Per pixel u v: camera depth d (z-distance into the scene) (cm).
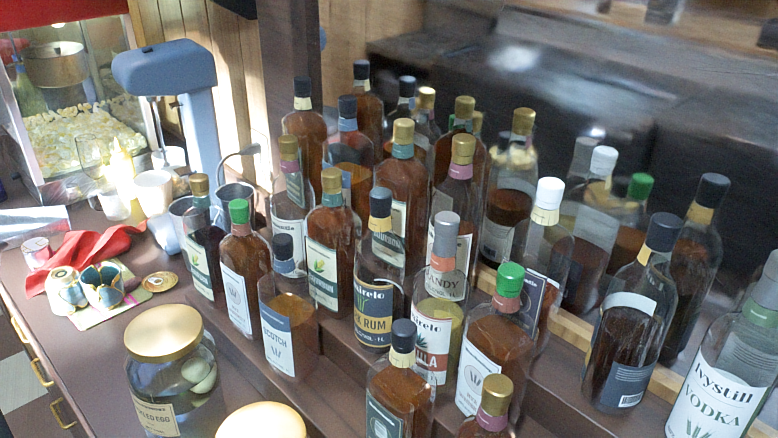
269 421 78.1
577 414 80.7
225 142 164.0
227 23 138.8
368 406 82.0
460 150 83.5
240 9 123.8
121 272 139.9
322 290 103.0
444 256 78.8
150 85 125.5
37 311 128.3
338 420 96.3
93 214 162.2
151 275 138.8
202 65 130.7
